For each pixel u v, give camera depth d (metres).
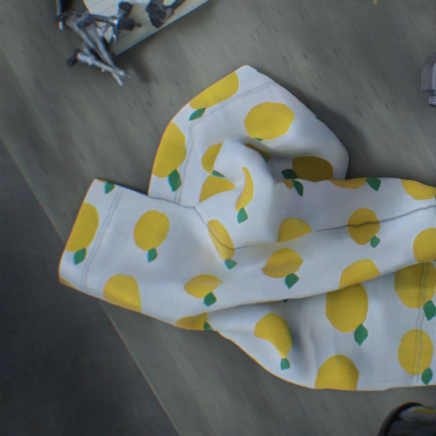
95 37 0.843
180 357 0.850
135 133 0.856
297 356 0.832
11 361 1.606
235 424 0.848
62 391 1.604
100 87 0.858
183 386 0.849
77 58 0.849
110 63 0.846
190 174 0.853
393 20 0.859
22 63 0.858
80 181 0.855
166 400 0.849
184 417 0.848
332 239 0.847
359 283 0.847
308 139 0.834
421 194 0.840
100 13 0.859
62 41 0.859
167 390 0.849
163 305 0.821
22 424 1.603
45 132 0.856
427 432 0.771
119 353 1.606
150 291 0.822
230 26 0.859
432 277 0.849
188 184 0.852
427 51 0.858
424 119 0.856
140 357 0.850
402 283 0.847
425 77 0.839
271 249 0.844
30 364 1.606
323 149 0.841
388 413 0.848
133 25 0.842
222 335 0.848
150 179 0.855
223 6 0.860
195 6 0.859
